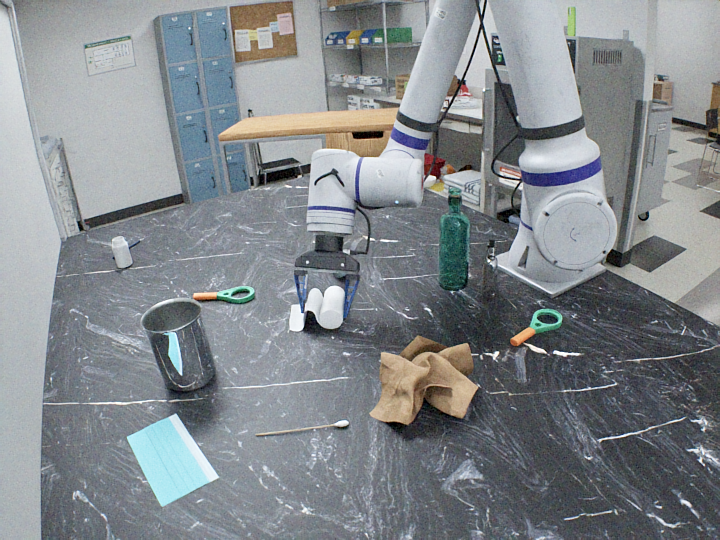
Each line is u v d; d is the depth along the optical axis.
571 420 0.702
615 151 2.467
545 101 0.754
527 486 0.603
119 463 0.676
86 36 3.544
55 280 1.284
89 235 1.594
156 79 4.020
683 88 6.879
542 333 0.916
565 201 0.800
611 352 0.838
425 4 3.681
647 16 2.134
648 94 2.368
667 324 0.892
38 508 0.573
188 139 3.968
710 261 2.811
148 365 0.907
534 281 1.074
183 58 3.672
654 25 2.191
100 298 1.168
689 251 2.966
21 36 3.247
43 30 3.326
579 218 0.807
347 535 0.562
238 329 1.008
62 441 0.713
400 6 4.031
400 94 3.624
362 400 0.793
